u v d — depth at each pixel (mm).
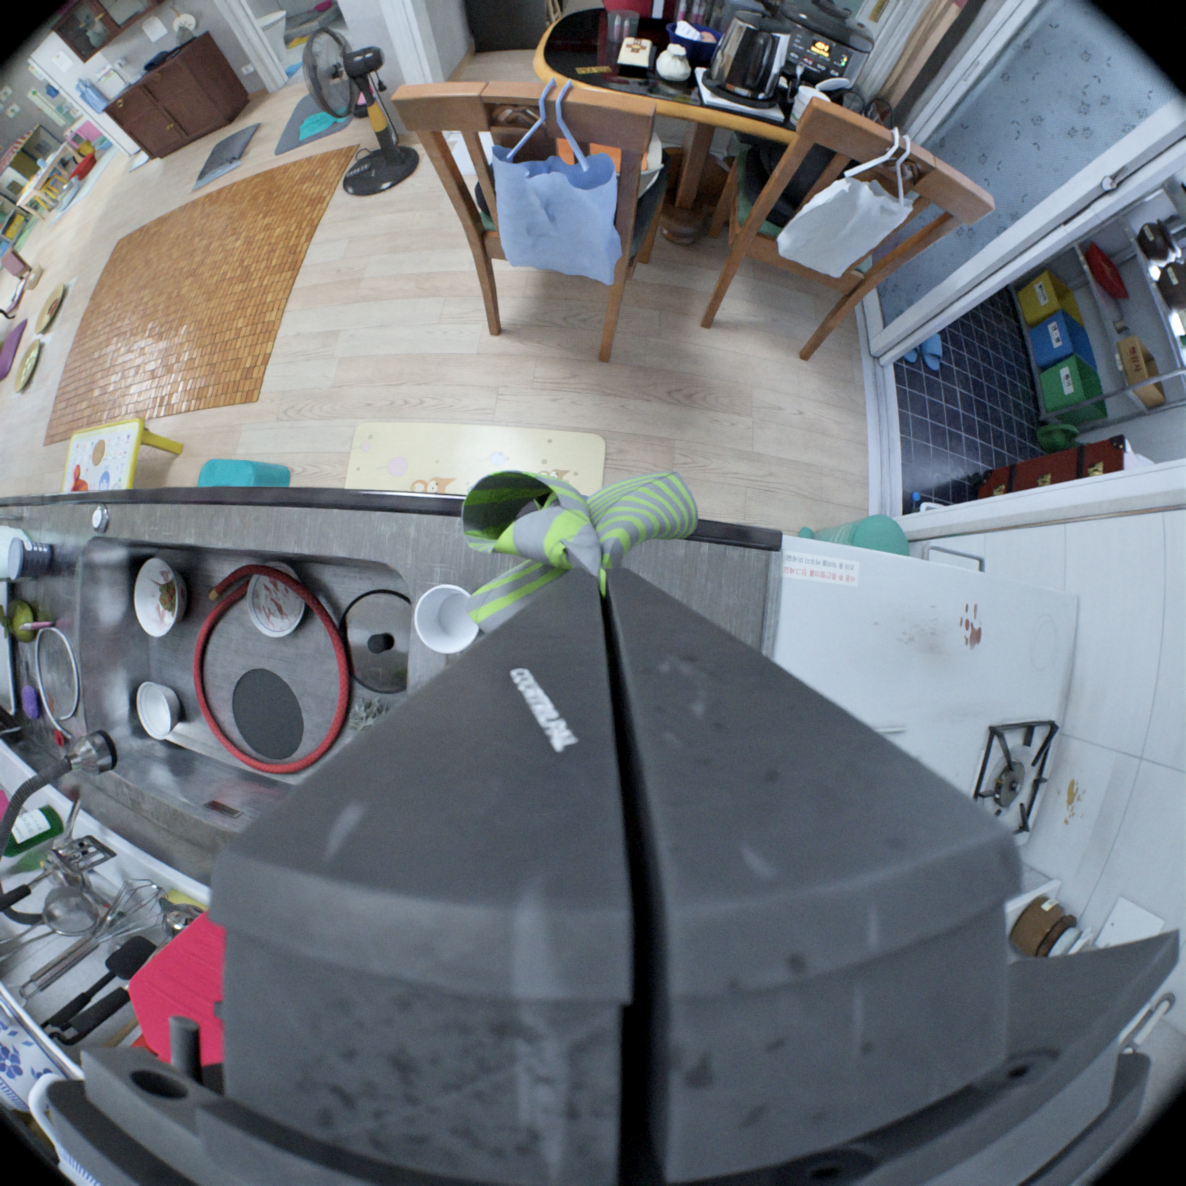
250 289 1282
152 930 340
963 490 1340
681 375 1319
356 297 1298
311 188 1274
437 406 1310
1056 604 514
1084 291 955
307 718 668
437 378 1308
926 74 467
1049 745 504
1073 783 456
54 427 1263
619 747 57
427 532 477
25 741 448
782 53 413
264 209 1271
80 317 1255
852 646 508
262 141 1260
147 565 603
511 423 1314
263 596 654
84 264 1241
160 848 426
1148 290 538
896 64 495
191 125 1069
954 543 918
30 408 1256
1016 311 1335
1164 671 296
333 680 667
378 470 1297
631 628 64
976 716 513
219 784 587
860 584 507
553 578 175
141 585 609
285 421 1302
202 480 1122
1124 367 760
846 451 1330
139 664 627
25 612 442
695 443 1323
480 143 520
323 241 1289
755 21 349
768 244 895
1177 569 279
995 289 702
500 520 231
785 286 1319
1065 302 1104
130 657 602
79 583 469
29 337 1237
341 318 1298
